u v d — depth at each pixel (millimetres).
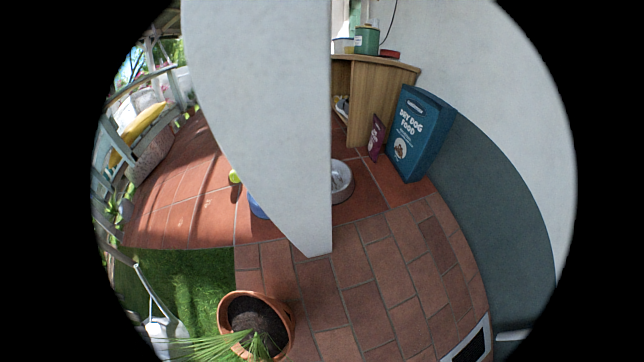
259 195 118
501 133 191
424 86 443
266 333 148
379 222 462
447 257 359
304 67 54
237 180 535
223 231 417
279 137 82
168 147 860
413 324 237
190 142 899
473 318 169
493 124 211
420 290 306
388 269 362
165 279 206
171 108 303
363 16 490
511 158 174
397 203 508
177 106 351
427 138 379
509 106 125
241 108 59
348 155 674
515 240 151
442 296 275
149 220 352
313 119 80
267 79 53
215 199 504
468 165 356
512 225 174
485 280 242
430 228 437
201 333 136
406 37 364
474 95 239
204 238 386
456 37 158
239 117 62
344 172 558
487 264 255
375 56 374
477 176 323
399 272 353
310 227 203
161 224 368
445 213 472
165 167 688
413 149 462
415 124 414
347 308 295
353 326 258
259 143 81
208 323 181
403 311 272
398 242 415
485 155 273
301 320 267
